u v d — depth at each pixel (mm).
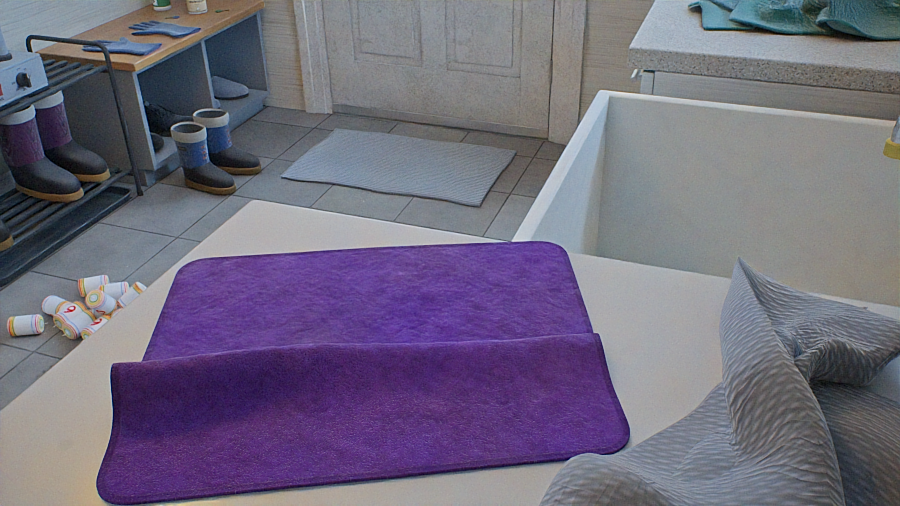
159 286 606
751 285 565
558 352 515
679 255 1342
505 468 448
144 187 2919
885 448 418
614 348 535
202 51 3017
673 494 358
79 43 2615
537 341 521
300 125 3373
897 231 1201
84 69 2622
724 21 1369
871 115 1213
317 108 3474
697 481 384
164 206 2795
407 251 637
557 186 994
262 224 682
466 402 490
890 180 1169
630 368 518
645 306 574
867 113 1213
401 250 639
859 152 1164
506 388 499
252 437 468
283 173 2970
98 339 553
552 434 466
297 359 495
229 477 443
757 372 383
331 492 436
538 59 3048
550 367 509
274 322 562
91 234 2642
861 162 1170
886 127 1135
